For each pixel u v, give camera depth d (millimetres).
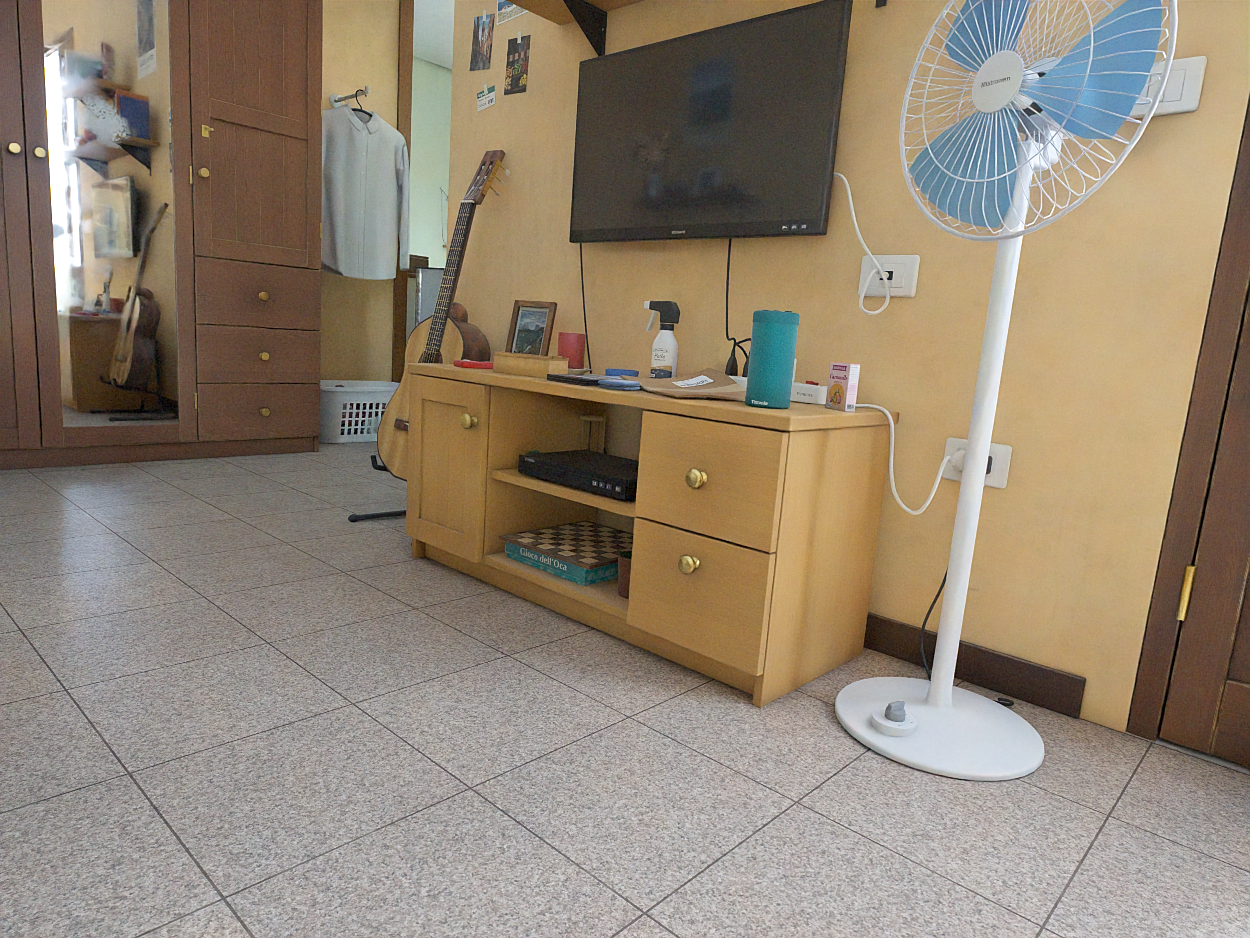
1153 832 1067
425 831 955
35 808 944
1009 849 1006
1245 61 1179
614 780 1095
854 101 1593
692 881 903
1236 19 1182
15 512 2193
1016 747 1232
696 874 915
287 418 3349
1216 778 1225
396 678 1356
